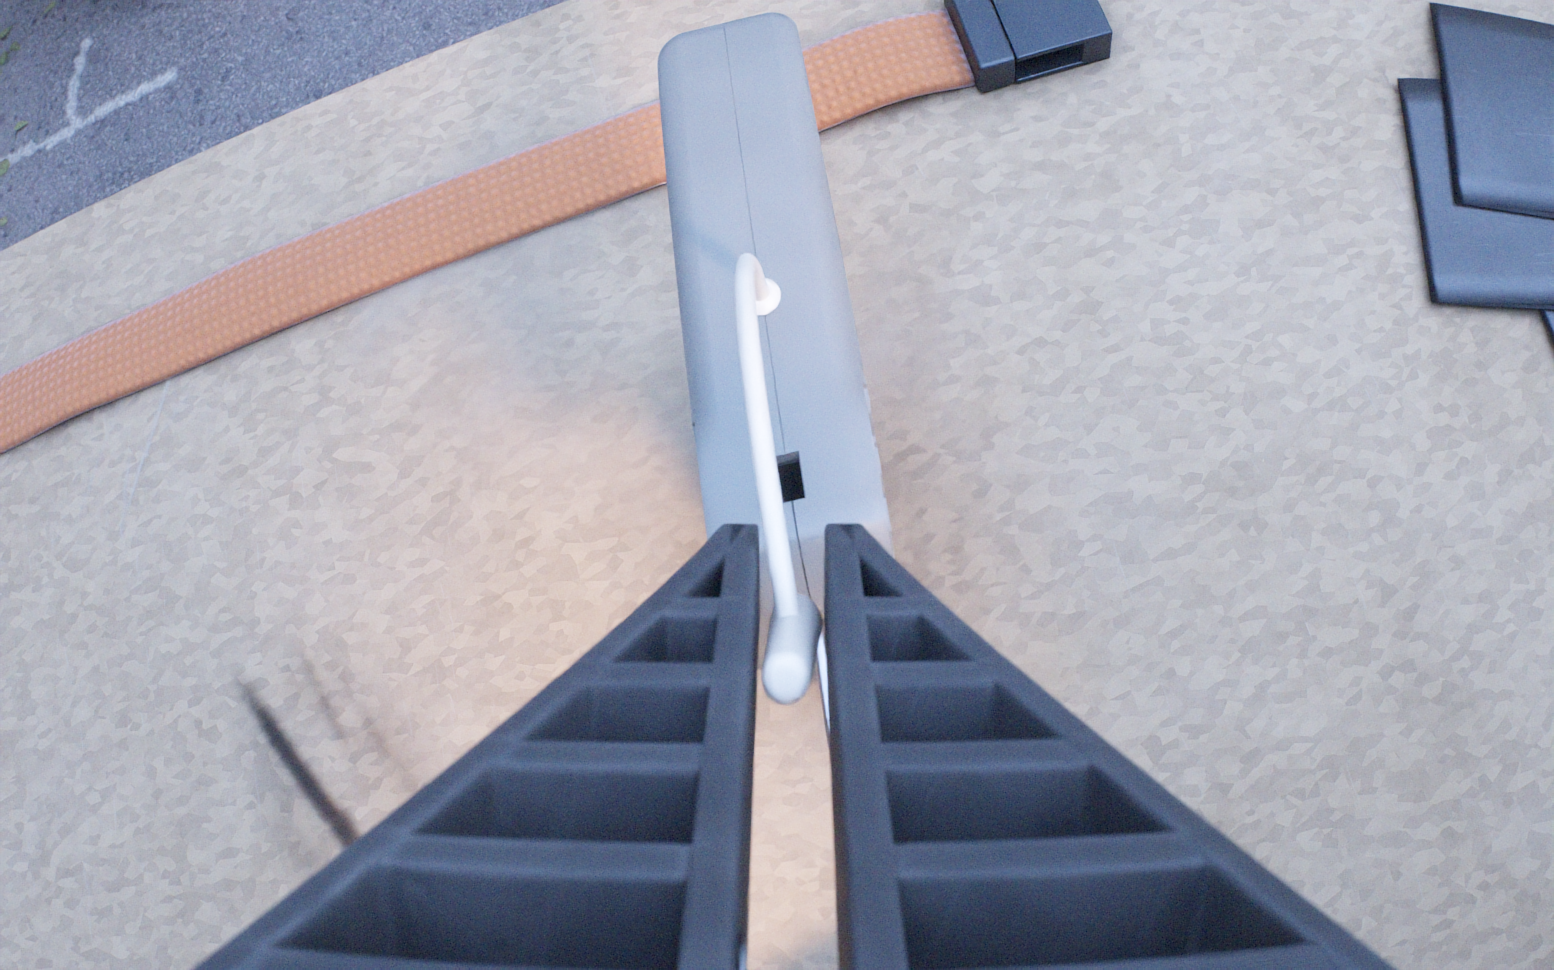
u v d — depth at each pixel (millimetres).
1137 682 304
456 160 381
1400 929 274
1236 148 350
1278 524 312
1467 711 289
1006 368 336
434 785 96
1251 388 325
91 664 340
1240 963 75
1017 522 321
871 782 97
